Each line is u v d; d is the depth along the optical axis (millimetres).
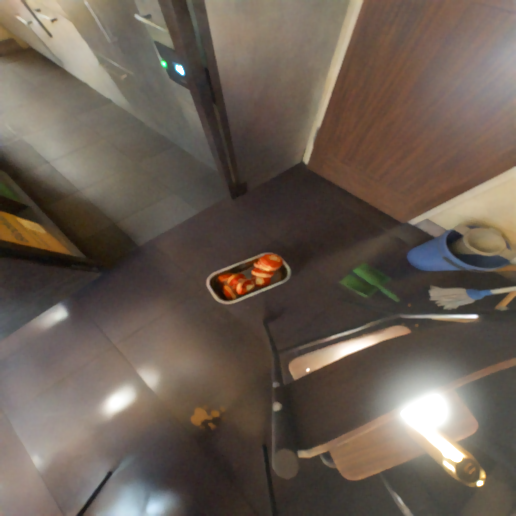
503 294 974
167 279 1022
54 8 846
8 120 1495
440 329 313
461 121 621
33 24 1146
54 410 820
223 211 1172
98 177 1279
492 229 811
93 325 942
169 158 1333
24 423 805
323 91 865
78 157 1346
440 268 904
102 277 1030
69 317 957
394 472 737
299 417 201
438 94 607
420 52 562
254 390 838
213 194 1218
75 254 952
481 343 214
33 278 699
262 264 859
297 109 864
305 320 940
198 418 804
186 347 902
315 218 1147
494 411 802
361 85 718
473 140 639
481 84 536
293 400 243
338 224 1130
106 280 1024
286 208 1175
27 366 881
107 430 794
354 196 1201
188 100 733
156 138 1405
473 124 609
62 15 849
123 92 1104
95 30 769
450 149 698
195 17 442
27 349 907
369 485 725
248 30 506
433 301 966
